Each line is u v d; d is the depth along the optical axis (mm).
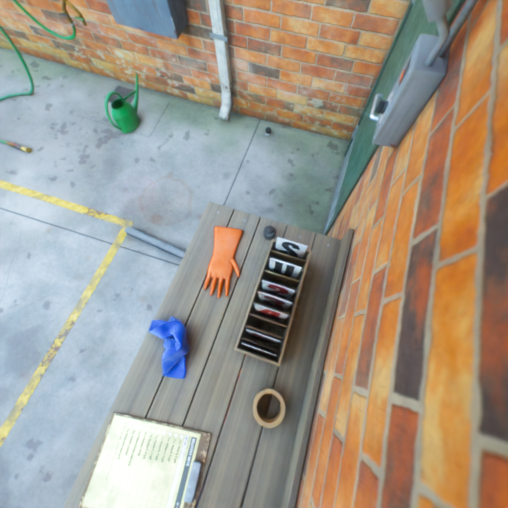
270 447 791
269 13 1662
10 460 1515
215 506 747
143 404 832
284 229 1041
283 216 2038
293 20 1653
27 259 1923
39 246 1957
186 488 749
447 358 290
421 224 444
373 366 458
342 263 884
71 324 1761
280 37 1756
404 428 328
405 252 469
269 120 2358
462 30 556
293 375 856
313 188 2125
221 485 762
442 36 521
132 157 2238
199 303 939
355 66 1766
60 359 1689
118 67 2408
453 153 419
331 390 647
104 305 1804
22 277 1877
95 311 1790
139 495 754
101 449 791
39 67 2595
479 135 367
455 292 309
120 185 2141
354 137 1981
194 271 981
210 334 902
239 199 2094
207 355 878
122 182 2151
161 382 865
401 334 397
